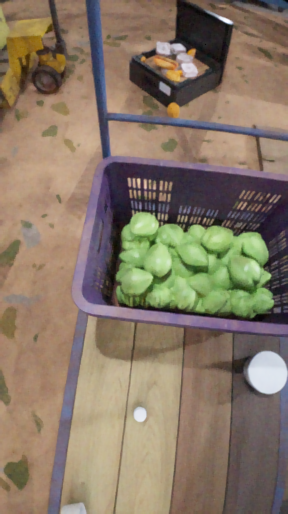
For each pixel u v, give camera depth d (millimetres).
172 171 671
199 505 641
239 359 786
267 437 705
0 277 1118
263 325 519
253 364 717
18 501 815
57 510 635
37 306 1075
